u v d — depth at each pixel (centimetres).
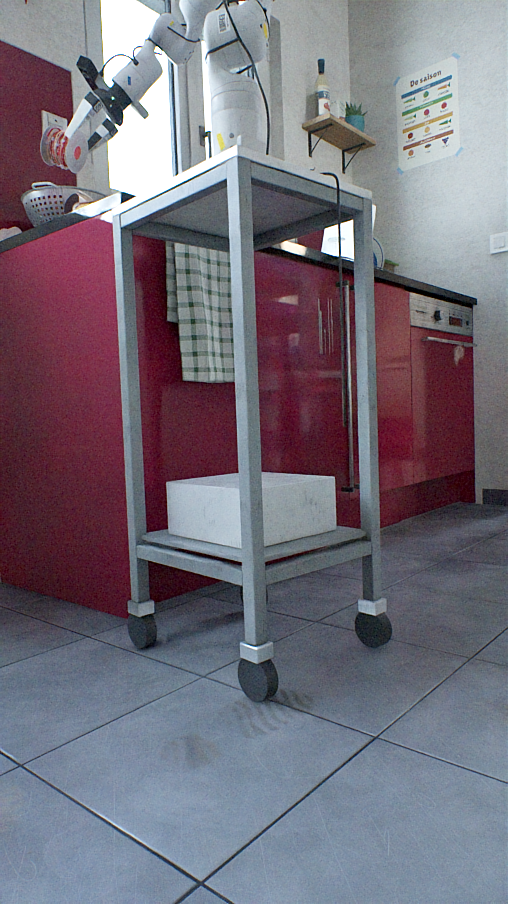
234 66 113.3
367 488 114.1
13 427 163.3
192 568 105.7
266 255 167.2
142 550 116.9
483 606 138.3
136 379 117.7
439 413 251.2
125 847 65.1
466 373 271.7
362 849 63.5
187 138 232.3
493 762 78.0
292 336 176.4
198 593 156.3
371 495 113.7
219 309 146.7
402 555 188.4
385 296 216.6
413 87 286.9
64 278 143.7
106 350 135.5
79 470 145.3
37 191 157.8
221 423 154.8
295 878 59.9
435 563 177.6
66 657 117.5
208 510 109.3
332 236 264.3
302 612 138.6
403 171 293.1
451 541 205.3
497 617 130.8
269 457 169.3
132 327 116.9
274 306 170.1
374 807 70.1
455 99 274.8
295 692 99.4
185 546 108.7
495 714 90.0
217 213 116.3
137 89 146.6
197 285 139.3
